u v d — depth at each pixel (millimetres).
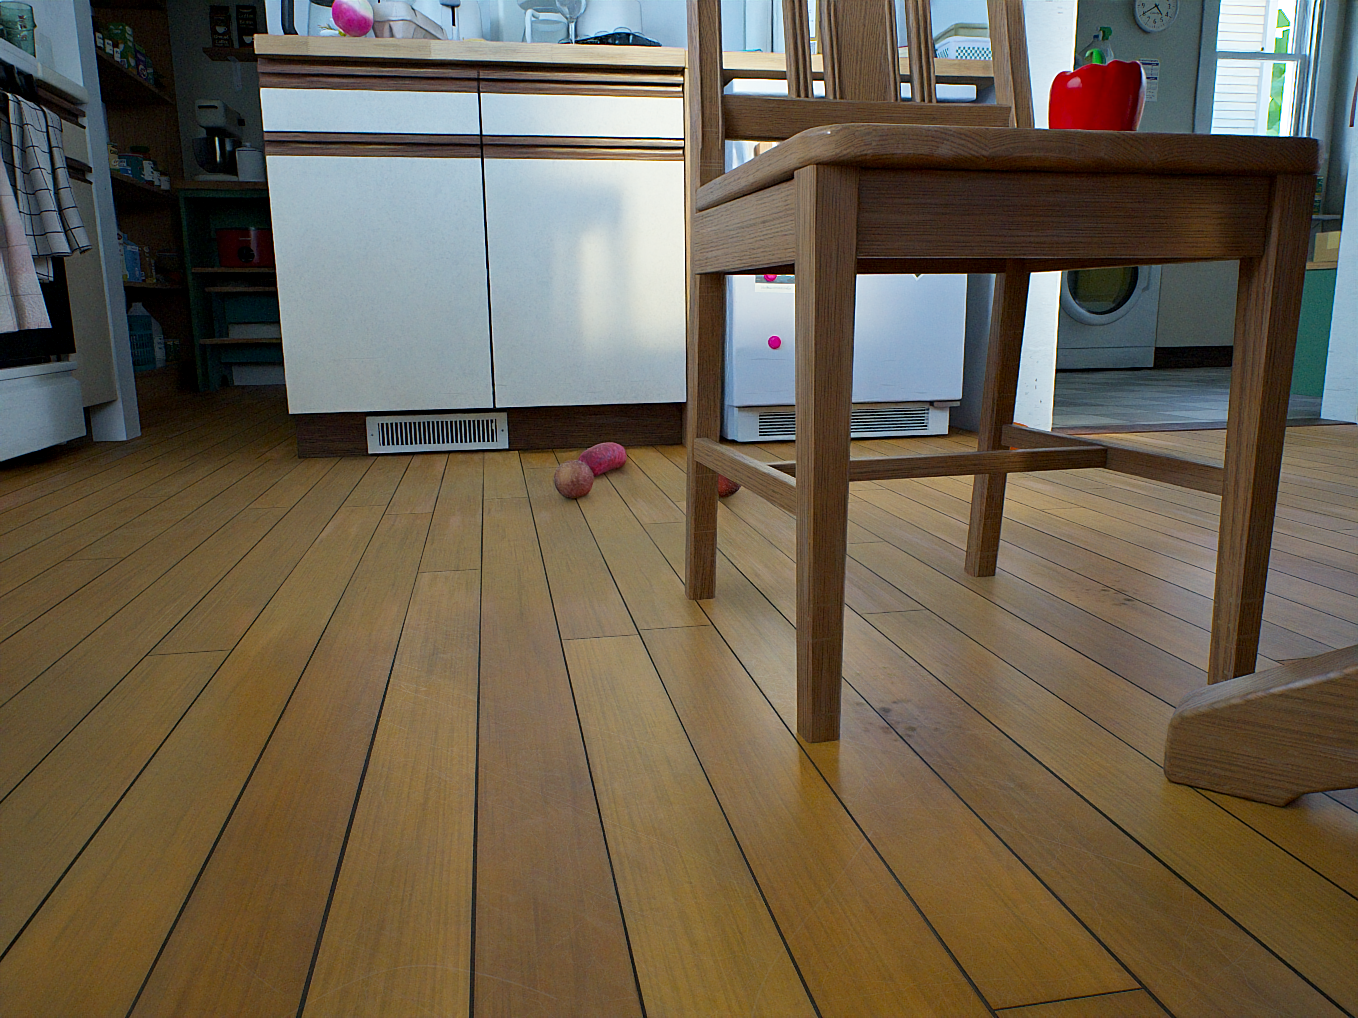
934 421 2583
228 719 852
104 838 661
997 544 1258
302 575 1318
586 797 708
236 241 4487
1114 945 537
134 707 881
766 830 660
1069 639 1027
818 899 582
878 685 909
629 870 615
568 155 2285
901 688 901
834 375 733
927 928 554
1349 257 2766
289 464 2291
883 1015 486
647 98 2294
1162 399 3549
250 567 1363
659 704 872
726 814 681
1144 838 644
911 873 608
